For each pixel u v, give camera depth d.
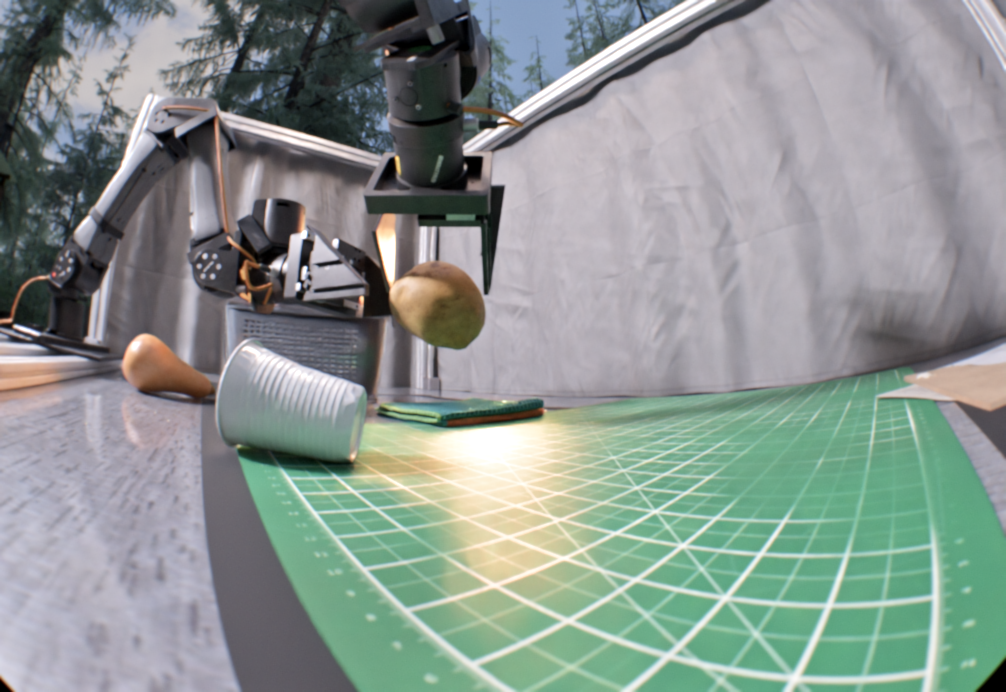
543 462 0.228
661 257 0.732
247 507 0.116
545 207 1.003
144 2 8.905
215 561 0.070
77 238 0.381
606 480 0.177
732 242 0.634
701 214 0.678
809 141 0.535
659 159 0.781
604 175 0.896
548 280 0.950
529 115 1.046
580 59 27.161
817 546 0.064
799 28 0.545
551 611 0.066
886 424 0.145
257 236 0.445
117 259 0.775
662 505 0.130
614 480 0.176
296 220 0.479
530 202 1.064
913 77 0.380
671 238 0.732
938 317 0.314
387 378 1.188
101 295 0.696
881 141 0.420
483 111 0.296
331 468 0.191
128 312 0.774
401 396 0.838
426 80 0.276
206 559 0.069
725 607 0.054
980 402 0.095
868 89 0.436
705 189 0.682
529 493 0.165
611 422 0.383
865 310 0.427
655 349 0.688
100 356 0.352
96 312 0.674
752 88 0.620
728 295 0.614
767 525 0.089
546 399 0.778
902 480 0.076
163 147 0.457
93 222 0.398
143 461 0.129
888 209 0.408
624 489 0.159
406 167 0.322
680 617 0.055
